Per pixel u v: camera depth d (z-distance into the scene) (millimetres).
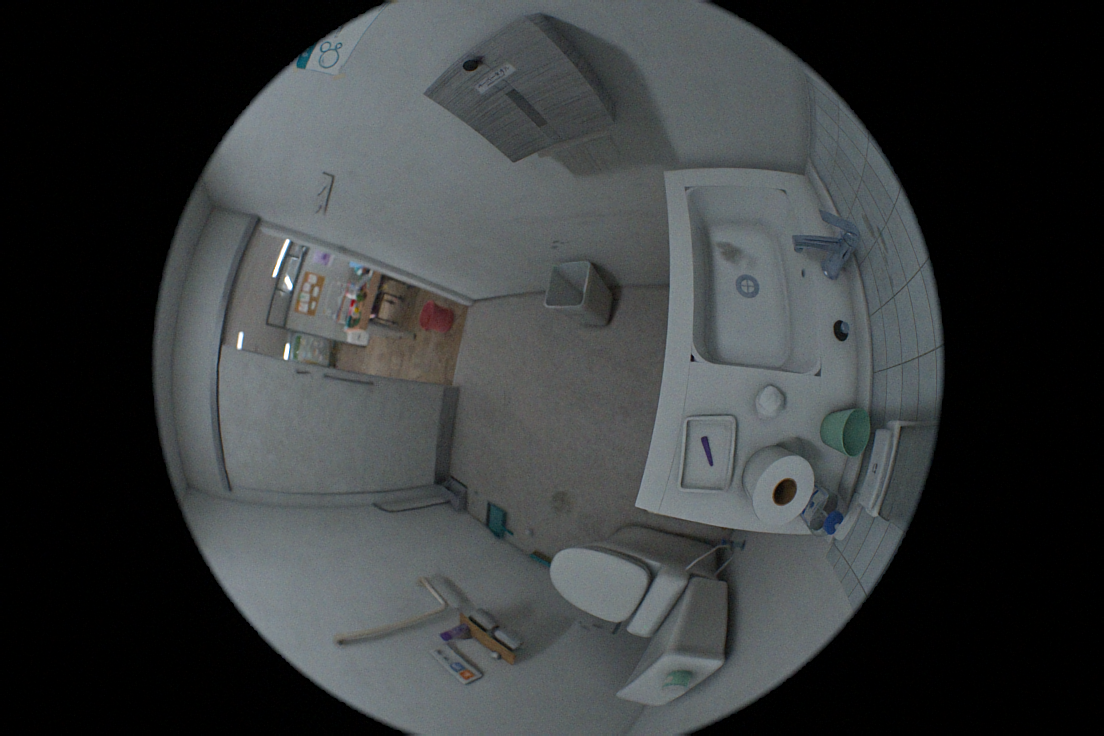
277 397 854
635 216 741
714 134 304
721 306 476
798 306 325
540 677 394
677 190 445
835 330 220
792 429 265
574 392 1433
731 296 463
